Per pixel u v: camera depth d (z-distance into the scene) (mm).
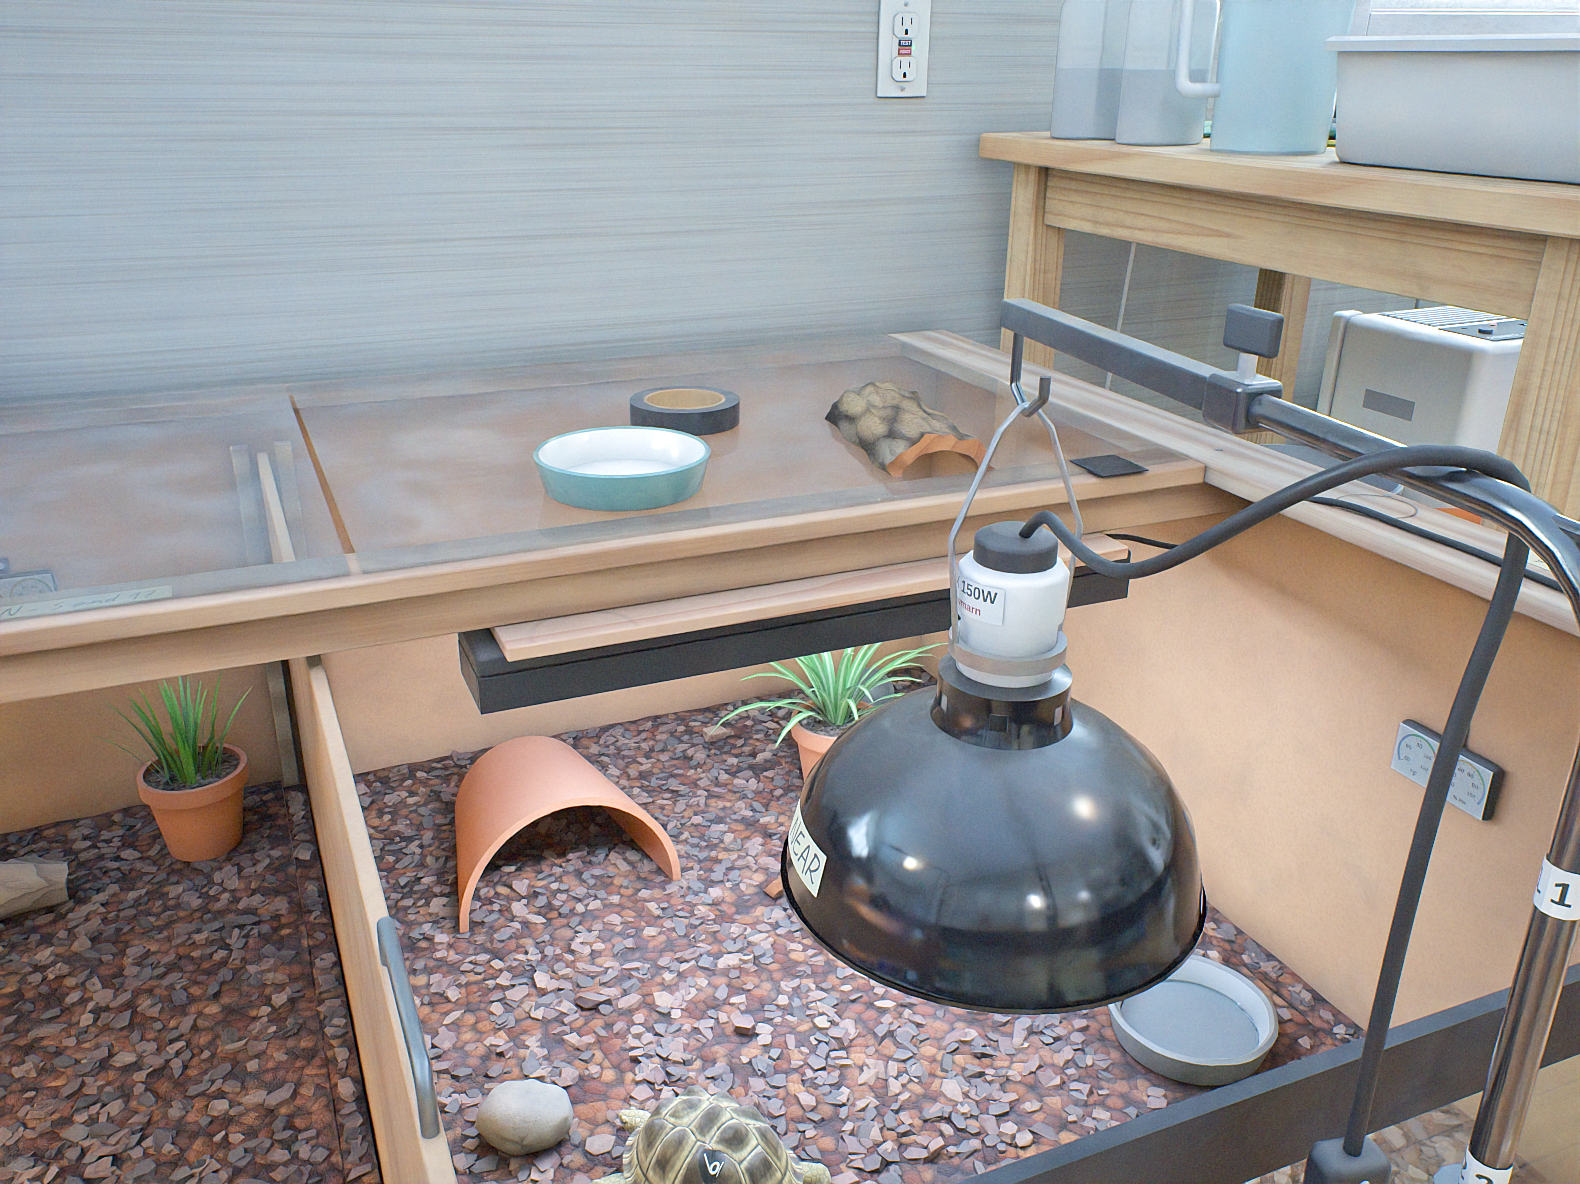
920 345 1683
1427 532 1026
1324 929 1264
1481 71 1096
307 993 1252
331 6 1375
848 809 639
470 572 961
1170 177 1374
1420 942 1159
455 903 1399
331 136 1417
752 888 1429
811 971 1303
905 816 619
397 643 1612
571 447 1156
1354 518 1071
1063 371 1910
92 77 1315
